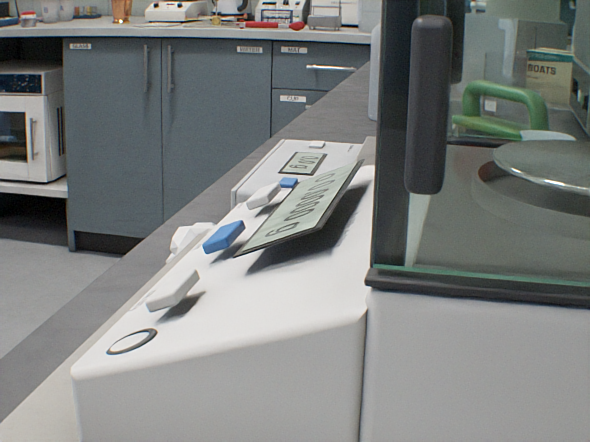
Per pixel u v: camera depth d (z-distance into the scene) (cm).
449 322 22.5
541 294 21.7
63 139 329.0
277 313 25.0
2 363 43.7
